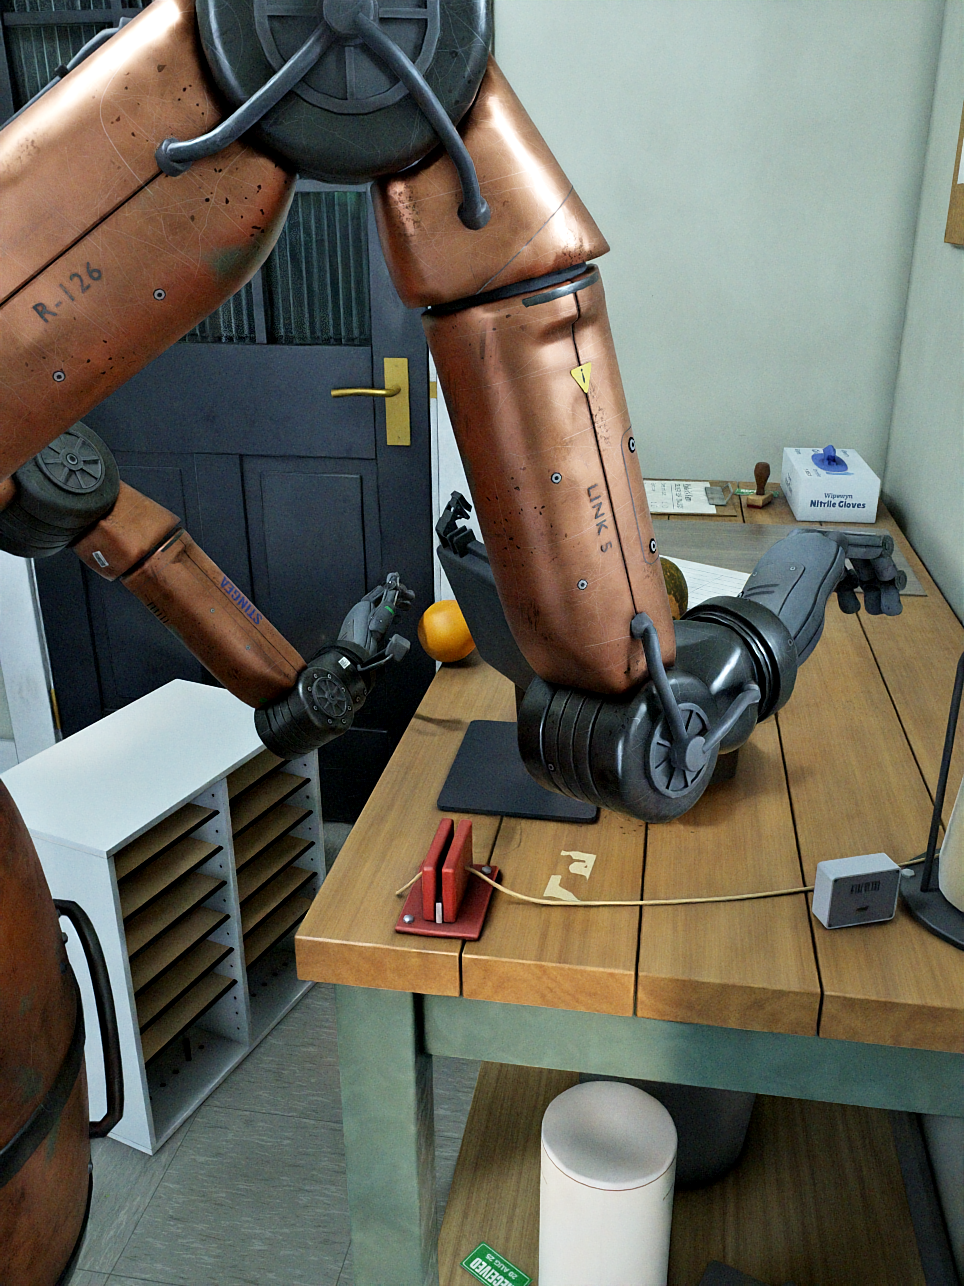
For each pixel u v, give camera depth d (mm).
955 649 1267
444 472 2188
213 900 1783
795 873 846
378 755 2474
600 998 750
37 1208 628
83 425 904
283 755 1017
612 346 432
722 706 502
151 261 373
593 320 419
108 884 1496
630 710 459
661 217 1969
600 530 436
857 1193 1340
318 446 2233
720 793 960
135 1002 1678
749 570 1534
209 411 2246
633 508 448
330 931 781
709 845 883
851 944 765
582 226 400
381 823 917
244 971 1820
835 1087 793
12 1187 602
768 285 1980
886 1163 1382
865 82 1840
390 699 2417
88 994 1603
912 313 1890
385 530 2275
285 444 2244
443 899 773
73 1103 666
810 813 929
